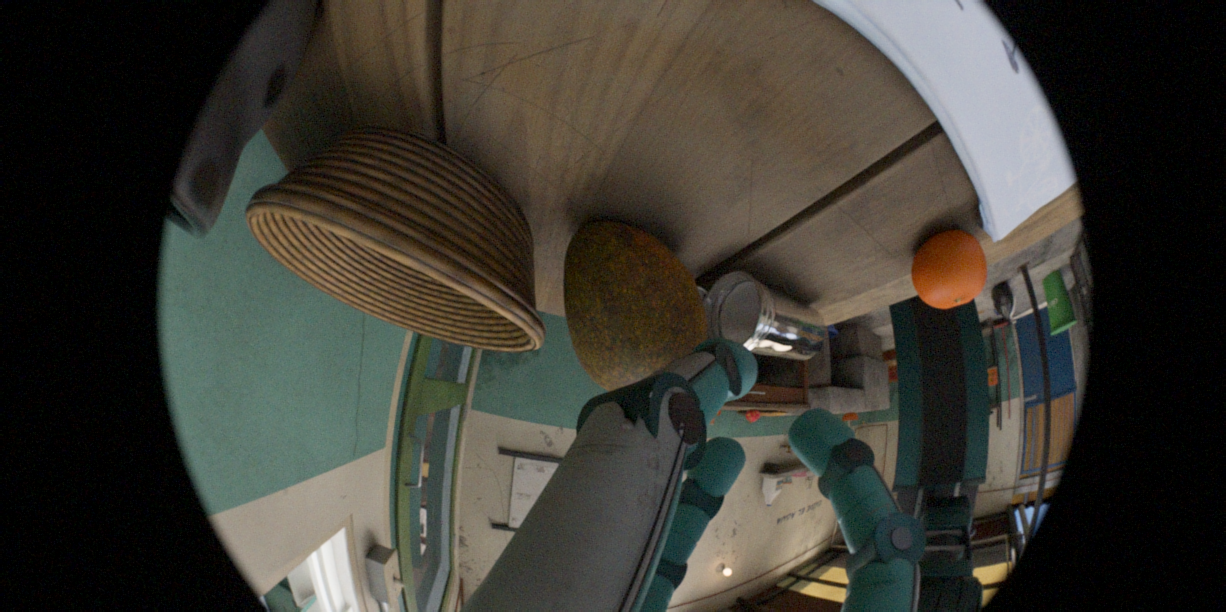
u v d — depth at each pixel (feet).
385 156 0.226
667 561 0.240
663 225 0.458
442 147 0.296
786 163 0.287
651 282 0.381
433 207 0.261
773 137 0.258
